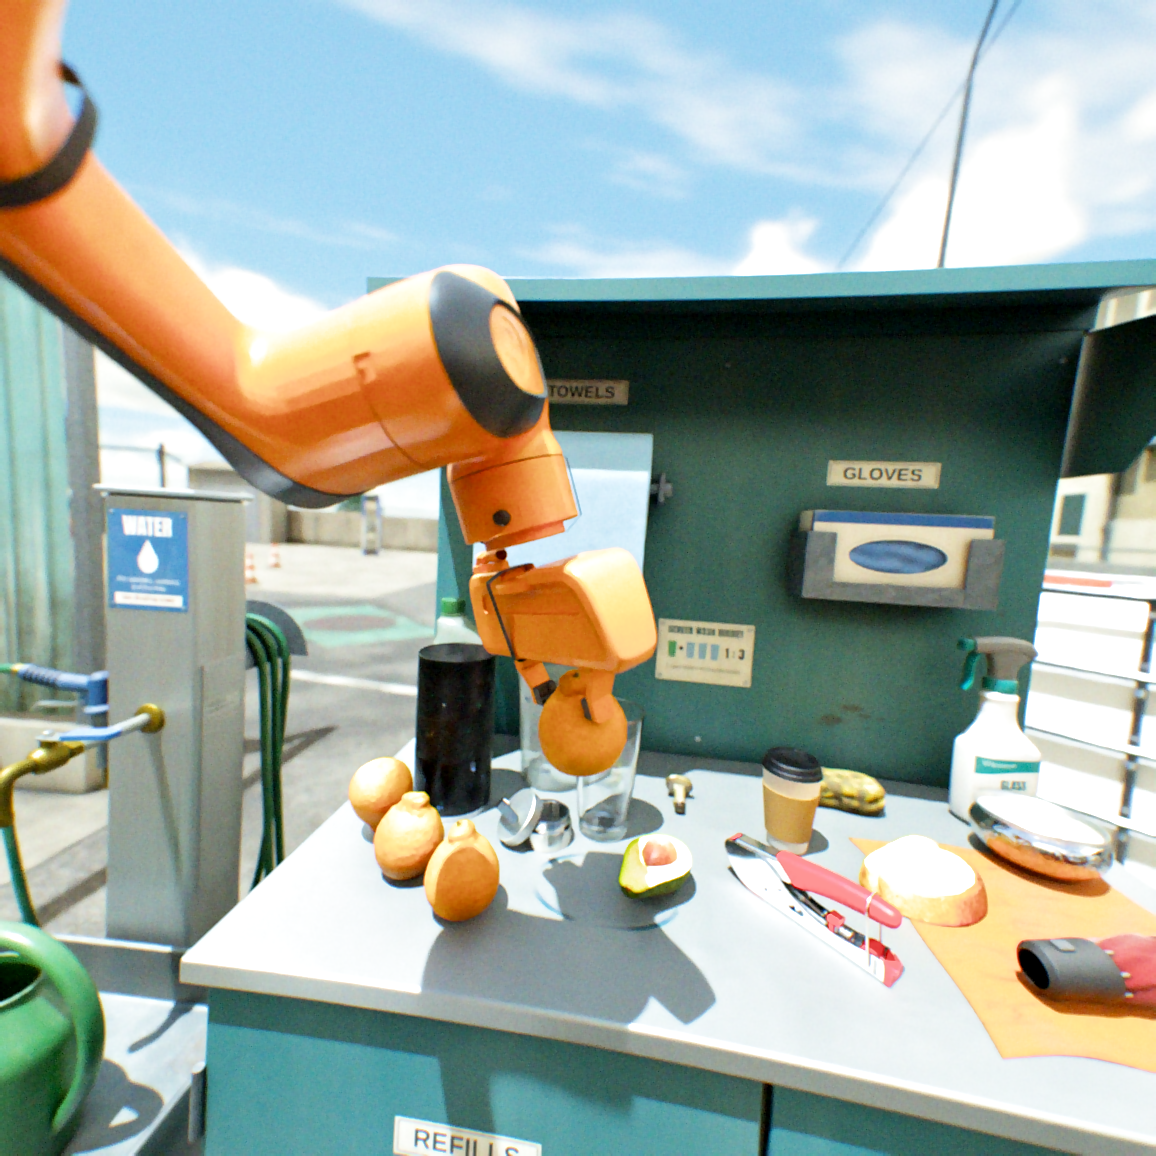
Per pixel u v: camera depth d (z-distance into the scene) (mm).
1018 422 775
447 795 648
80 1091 723
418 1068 447
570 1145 435
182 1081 830
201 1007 941
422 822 546
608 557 337
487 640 467
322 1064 458
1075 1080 402
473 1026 438
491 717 678
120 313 224
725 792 763
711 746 871
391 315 260
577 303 756
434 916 504
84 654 2377
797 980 460
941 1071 397
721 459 830
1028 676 802
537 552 707
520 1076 436
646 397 837
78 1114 770
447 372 257
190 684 929
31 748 2418
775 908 541
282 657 1143
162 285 238
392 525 18426
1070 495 13491
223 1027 468
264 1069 466
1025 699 805
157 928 976
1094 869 592
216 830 1005
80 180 208
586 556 342
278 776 1128
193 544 908
